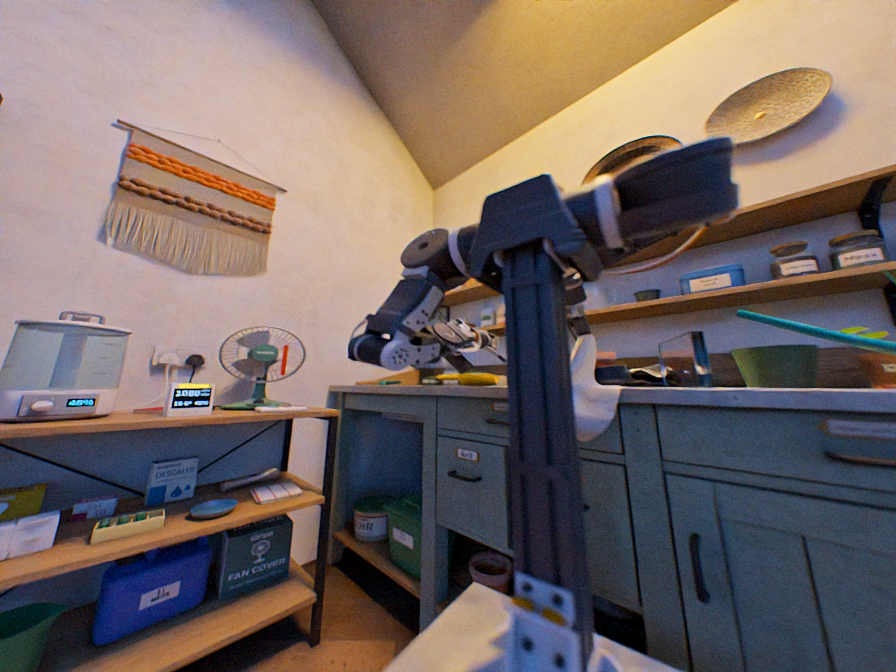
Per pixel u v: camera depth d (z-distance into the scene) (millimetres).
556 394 335
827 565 397
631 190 322
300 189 1424
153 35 1116
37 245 853
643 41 1215
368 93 1815
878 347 431
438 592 829
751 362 647
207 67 1225
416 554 933
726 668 438
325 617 923
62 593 795
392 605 974
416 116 1803
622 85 1294
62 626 726
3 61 861
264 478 1028
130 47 1064
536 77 1437
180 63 1162
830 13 893
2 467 761
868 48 831
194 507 774
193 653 657
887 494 375
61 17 955
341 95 1673
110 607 684
